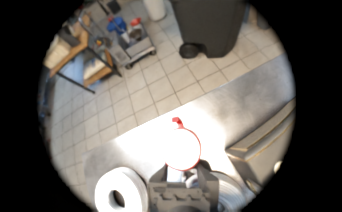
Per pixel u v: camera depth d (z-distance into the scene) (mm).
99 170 378
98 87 1855
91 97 1828
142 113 1438
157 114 1373
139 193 274
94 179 372
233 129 303
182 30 1088
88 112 1736
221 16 853
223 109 329
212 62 1390
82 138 1602
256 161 139
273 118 250
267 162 133
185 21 961
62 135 1771
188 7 825
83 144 1560
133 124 1423
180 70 1487
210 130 321
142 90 1559
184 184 160
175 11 915
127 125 1444
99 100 1745
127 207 261
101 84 1856
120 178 294
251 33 1364
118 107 1583
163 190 154
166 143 240
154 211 166
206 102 350
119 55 1479
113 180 294
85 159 411
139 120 1418
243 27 1431
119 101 1614
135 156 359
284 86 292
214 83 1294
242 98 322
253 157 141
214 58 1401
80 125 1701
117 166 364
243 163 162
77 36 1228
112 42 1389
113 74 1846
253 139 203
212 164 290
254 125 289
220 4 755
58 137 1792
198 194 145
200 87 1328
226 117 319
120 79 1756
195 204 139
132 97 1570
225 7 770
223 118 321
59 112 2006
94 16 2721
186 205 139
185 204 140
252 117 298
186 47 1308
